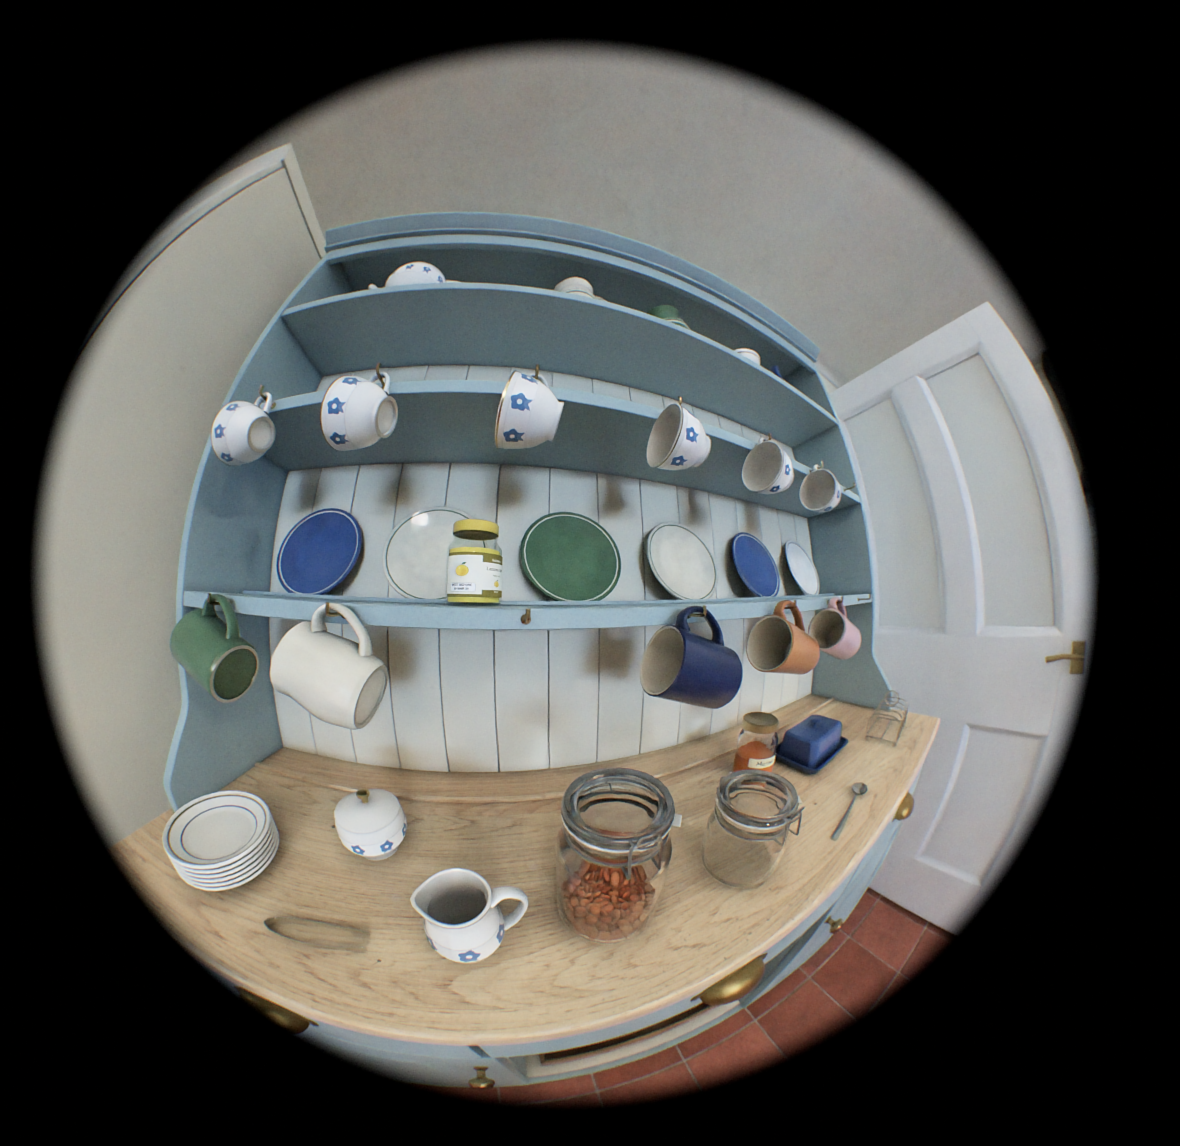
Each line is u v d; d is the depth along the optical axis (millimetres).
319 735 341
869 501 619
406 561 391
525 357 466
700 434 272
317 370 370
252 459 198
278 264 164
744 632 557
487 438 381
